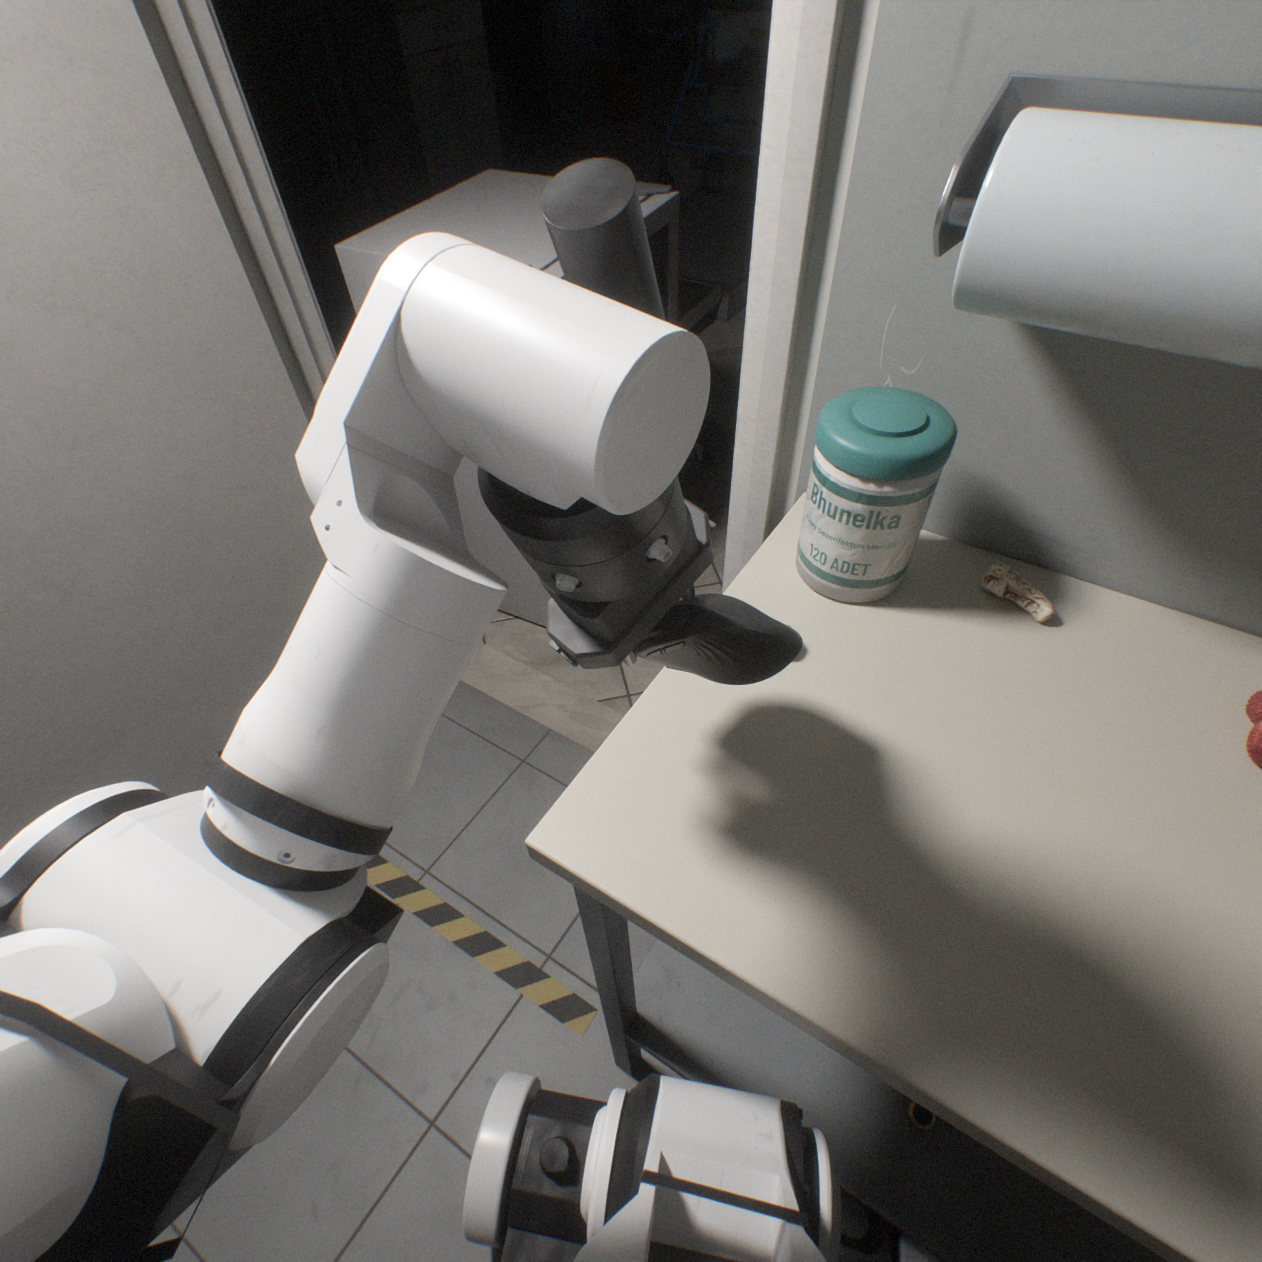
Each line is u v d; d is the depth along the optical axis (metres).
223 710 1.390
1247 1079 0.404
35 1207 0.175
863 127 0.542
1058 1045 0.418
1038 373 0.586
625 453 0.233
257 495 1.260
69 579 1.066
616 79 4.906
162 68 0.944
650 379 0.222
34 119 0.831
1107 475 0.608
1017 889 0.481
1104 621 0.642
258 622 1.372
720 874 0.496
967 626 0.644
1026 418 0.614
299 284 1.215
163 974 0.232
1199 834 0.503
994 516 0.688
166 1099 0.198
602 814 0.530
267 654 1.421
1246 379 0.515
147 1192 0.204
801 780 0.544
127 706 1.224
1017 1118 0.395
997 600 0.664
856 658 0.623
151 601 1.182
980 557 0.704
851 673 0.612
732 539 0.884
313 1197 1.039
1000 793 0.530
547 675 1.693
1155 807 0.518
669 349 0.222
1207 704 0.577
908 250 0.580
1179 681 0.593
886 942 0.461
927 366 0.631
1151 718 0.570
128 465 1.067
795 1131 0.558
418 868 1.377
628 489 0.247
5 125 0.814
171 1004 0.230
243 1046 0.227
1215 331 0.403
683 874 0.497
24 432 0.946
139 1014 0.216
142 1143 0.201
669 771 0.553
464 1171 1.054
